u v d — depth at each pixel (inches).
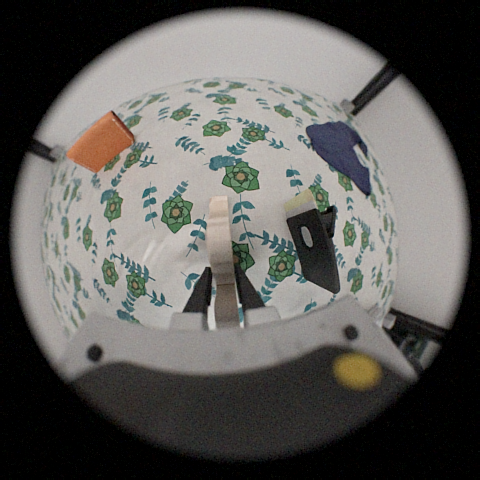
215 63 4.02
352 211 6.16
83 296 3.89
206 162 5.26
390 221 7.04
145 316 4.60
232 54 3.26
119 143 4.03
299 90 6.58
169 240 4.97
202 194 5.20
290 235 5.55
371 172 6.89
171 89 5.15
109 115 2.16
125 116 4.64
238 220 5.32
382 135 5.55
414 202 4.61
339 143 6.23
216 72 5.03
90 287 4.09
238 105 5.63
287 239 5.52
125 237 4.68
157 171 4.98
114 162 4.61
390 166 6.38
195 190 5.17
